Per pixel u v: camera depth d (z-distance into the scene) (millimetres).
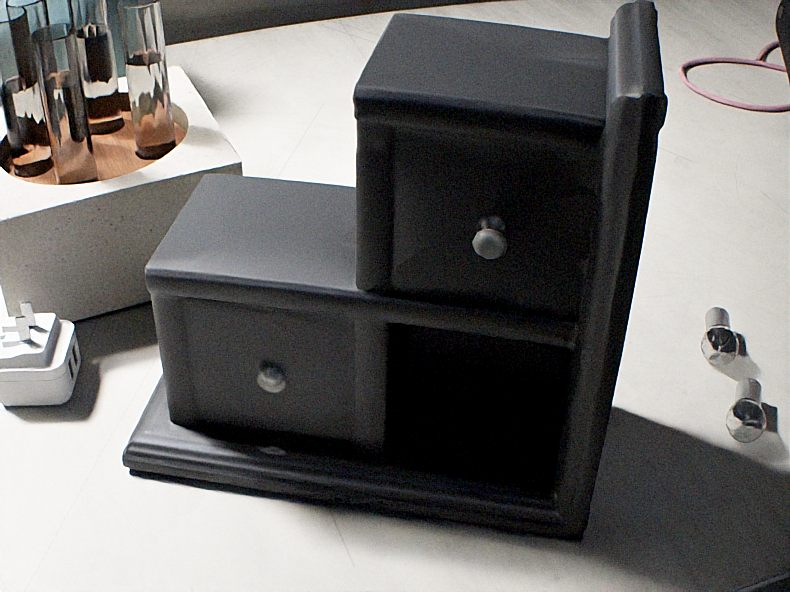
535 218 411
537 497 503
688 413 566
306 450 526
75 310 625
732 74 871
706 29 945
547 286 432
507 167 398
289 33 925
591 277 411
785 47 694
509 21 941
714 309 604
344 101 823
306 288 460
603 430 453
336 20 945
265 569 503
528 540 509
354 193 513
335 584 495
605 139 371
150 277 475
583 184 394
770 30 955
